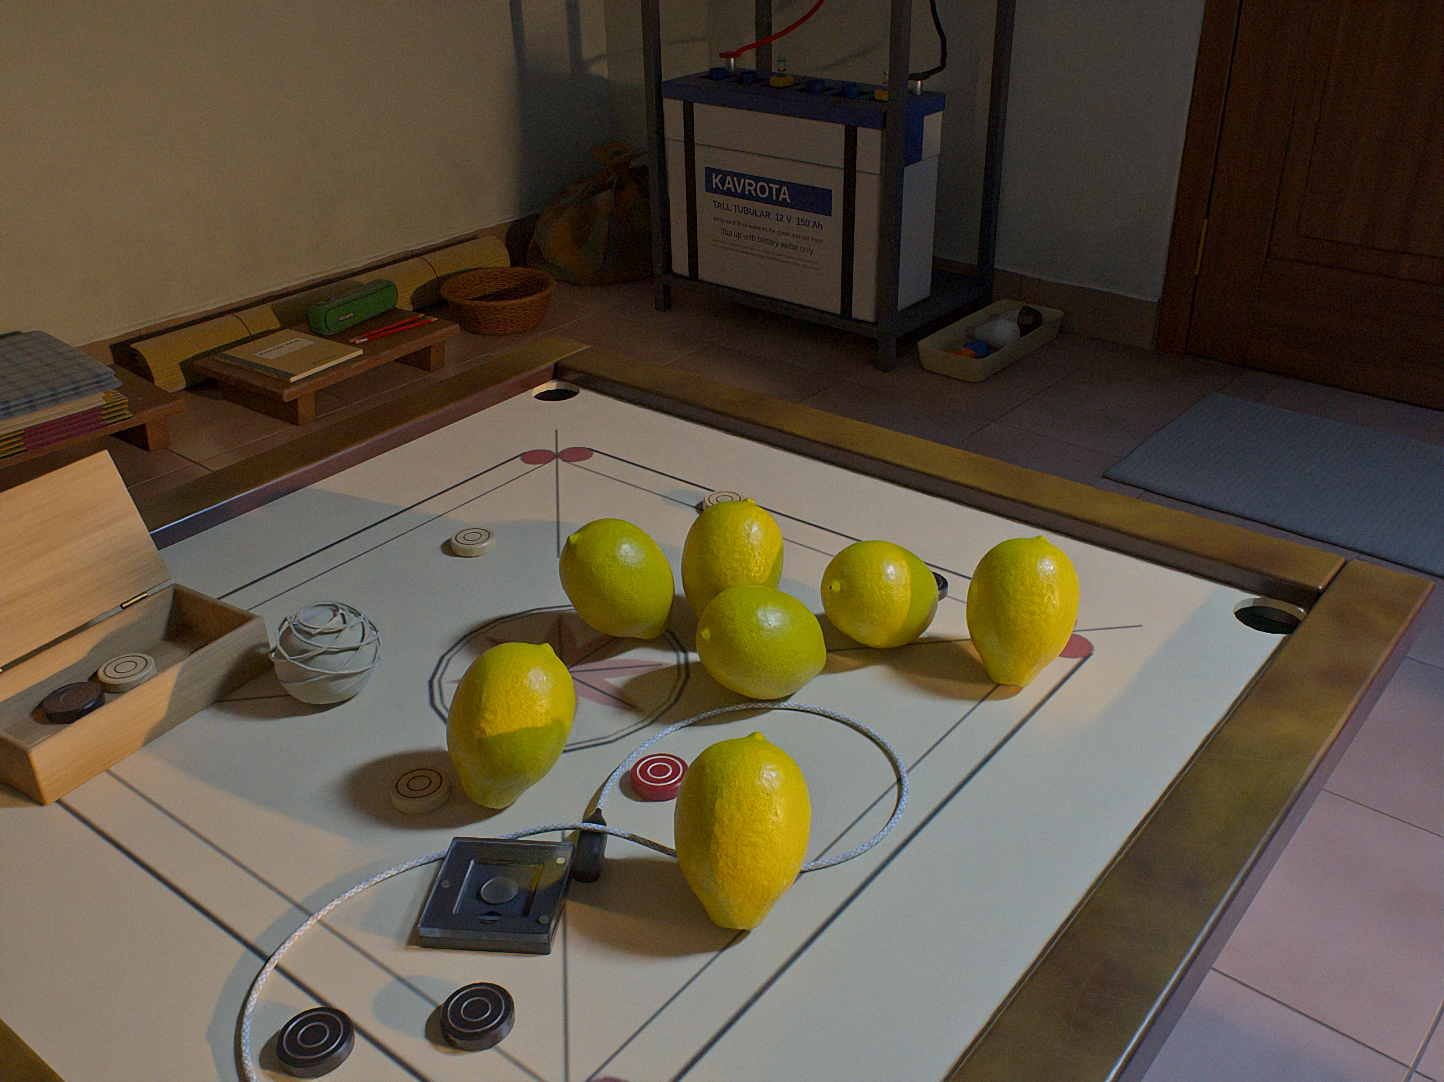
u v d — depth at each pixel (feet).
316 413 7.694
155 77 7.727
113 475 2.570
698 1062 1.740
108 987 1.878
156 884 2.054
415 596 2.782
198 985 1.876
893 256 7.700
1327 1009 3.800
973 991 1.833
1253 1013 3.792
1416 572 5.873
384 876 2.043
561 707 2.115
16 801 2.236
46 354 7.067
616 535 2.465
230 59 8.030
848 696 2.437
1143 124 7.769
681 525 3.028
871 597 2.418
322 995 1.854
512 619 2.694
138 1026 1.817
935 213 8.897
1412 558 5.911
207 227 8.230
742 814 1.834
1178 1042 3.709
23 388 6.666
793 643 2.317
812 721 2.373
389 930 1.957
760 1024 1.791
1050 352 8.271
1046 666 2.415
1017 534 2.956
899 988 1.840
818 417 3.410
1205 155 7.608
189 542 3.010
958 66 8.391
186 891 2.039
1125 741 2.305
